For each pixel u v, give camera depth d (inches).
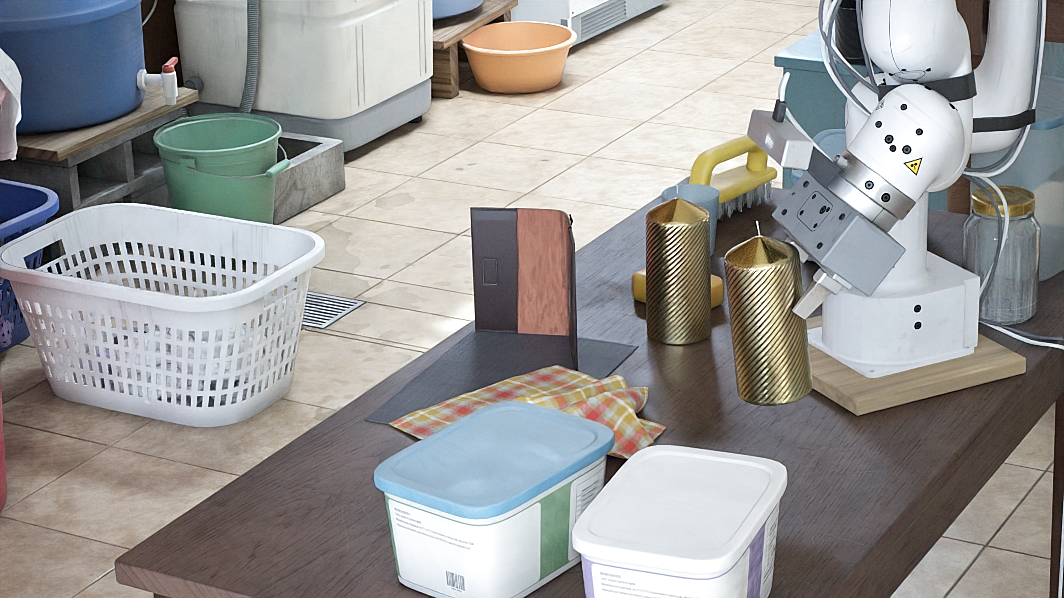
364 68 218.22
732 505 73.78
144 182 197.66
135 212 177.43
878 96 84.14
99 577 144.98
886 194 80.45
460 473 76.55
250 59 215.60
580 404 88.41
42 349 169.13
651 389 92.40
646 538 71.88
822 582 77.32
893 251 80.25
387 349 177.52
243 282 191.75
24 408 169.42
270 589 78.08
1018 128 88.89
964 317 92.41
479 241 96.68
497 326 98.08
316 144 211.48
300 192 206.57
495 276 97.15
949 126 80.14
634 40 257.12
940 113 80.08
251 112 221.92
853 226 79.50
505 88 238.97
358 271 193.23
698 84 240.56
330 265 194.75
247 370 164.22
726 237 108.26
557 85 241.83
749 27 260.66
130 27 192.92
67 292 164.67
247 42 215.32
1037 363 93.68
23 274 164.91
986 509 149.70
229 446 162.20
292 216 206.15
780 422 89.13
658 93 238.02
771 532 75.23
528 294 97.32
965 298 92.56
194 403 164.35
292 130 220.03
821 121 183.18
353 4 214.85
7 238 184.37
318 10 213.51
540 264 96.72
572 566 78.91
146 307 161.64
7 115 150.87
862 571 78.84
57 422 166.94
